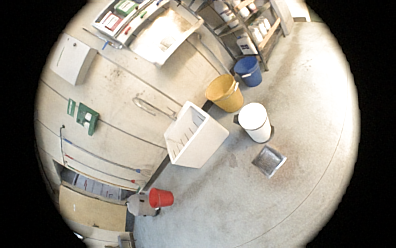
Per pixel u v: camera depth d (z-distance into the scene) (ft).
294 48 1.844
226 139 2.854
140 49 2.091
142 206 2.853
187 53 2.751
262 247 0.679
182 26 2.176
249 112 1.666
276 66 2.366
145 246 2.499
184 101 3.530
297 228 0.501
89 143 2.428
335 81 0.685
